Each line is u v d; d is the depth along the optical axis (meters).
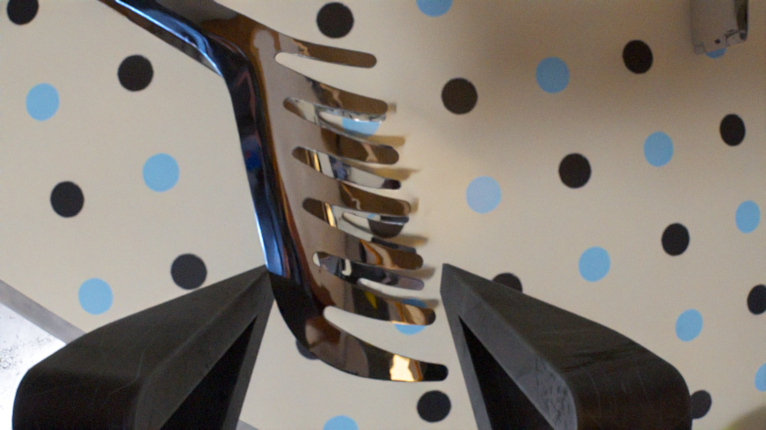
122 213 0.203
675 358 0.227
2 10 0.191
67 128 0.198
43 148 0.198
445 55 0.208
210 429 0.104
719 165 0.221
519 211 0.215
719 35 0.197
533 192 0.215
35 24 0.193
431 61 0.208
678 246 0.223
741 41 0.187
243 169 0.205
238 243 0.207
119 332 0.086
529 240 0.217
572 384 0.073
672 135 0.218
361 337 0.214
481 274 0.216
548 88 0.212
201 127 0.203
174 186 0.204
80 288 0.204
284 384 0.214
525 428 0.107
